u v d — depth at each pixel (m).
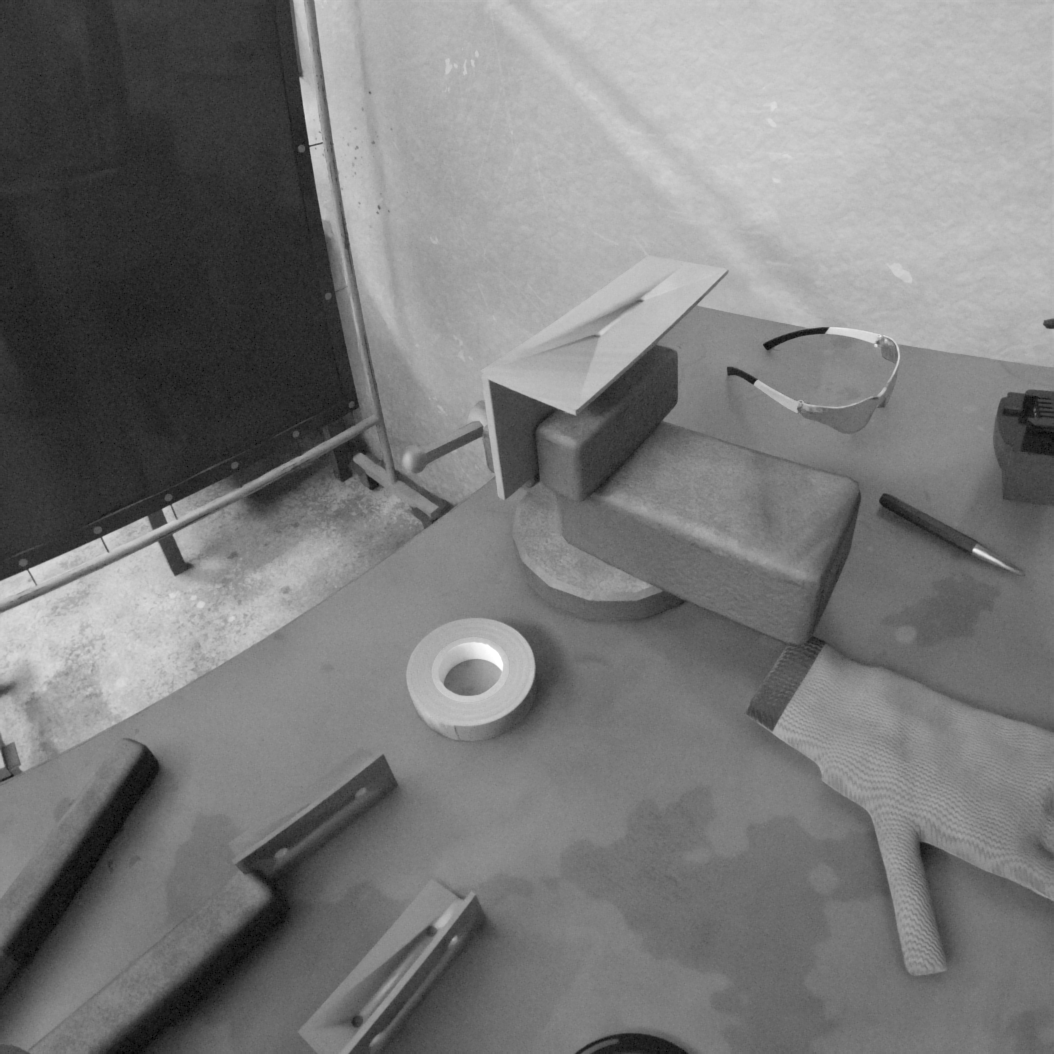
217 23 1.164
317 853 0.178
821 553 0.254
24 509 0.839
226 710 0.260
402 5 1.206
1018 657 0.214
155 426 1.040
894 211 0.647
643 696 0.263
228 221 1.183
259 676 0.287
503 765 0.229
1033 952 0.079
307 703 0.270
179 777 0.211
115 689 0.866
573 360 0.316
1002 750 0.159
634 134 0.890
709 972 0.112
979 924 0.097
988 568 0.281
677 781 0.207
